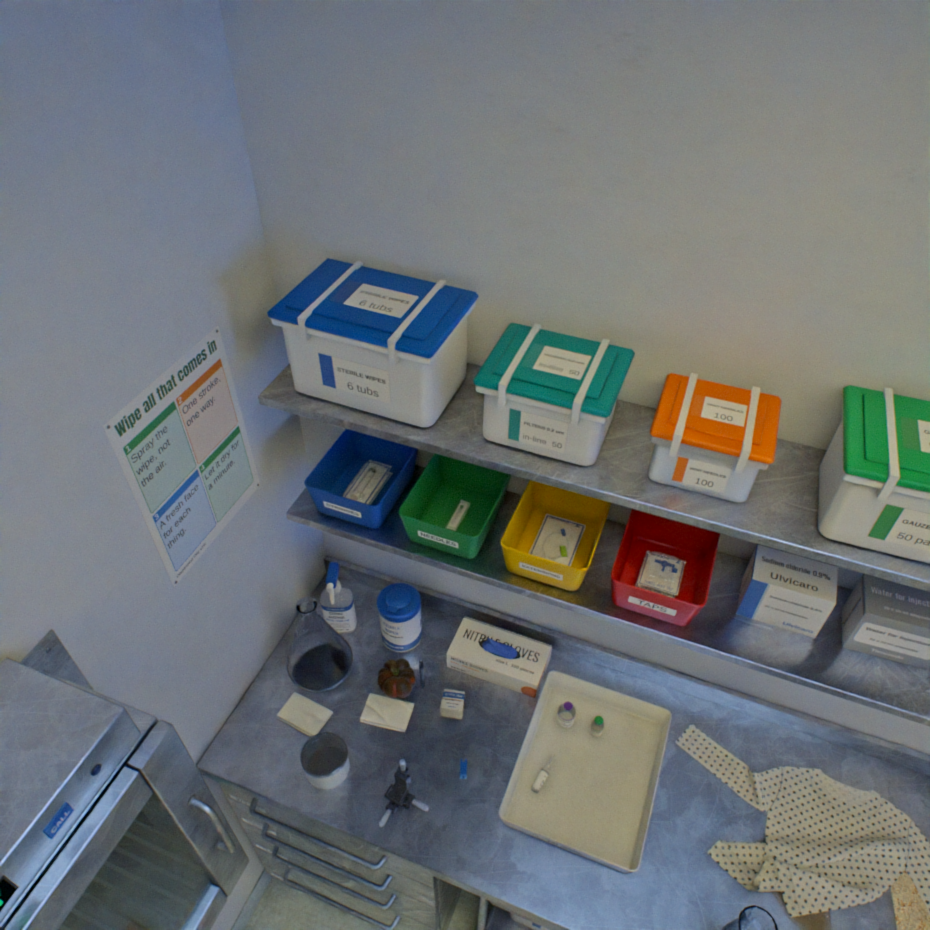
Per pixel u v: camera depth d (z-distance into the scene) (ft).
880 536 3.550
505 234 4.012
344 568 6.748
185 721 5.320
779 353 3.878
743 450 3.559
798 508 3.826
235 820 6.561
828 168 3.227
